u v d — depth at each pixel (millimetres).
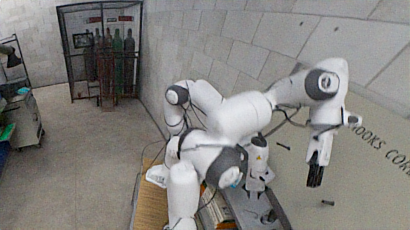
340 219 355
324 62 147
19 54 3433
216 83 1038
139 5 1744
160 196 1131
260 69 589
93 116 3015
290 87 221
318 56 279
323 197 426
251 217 771
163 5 1208
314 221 485
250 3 423
